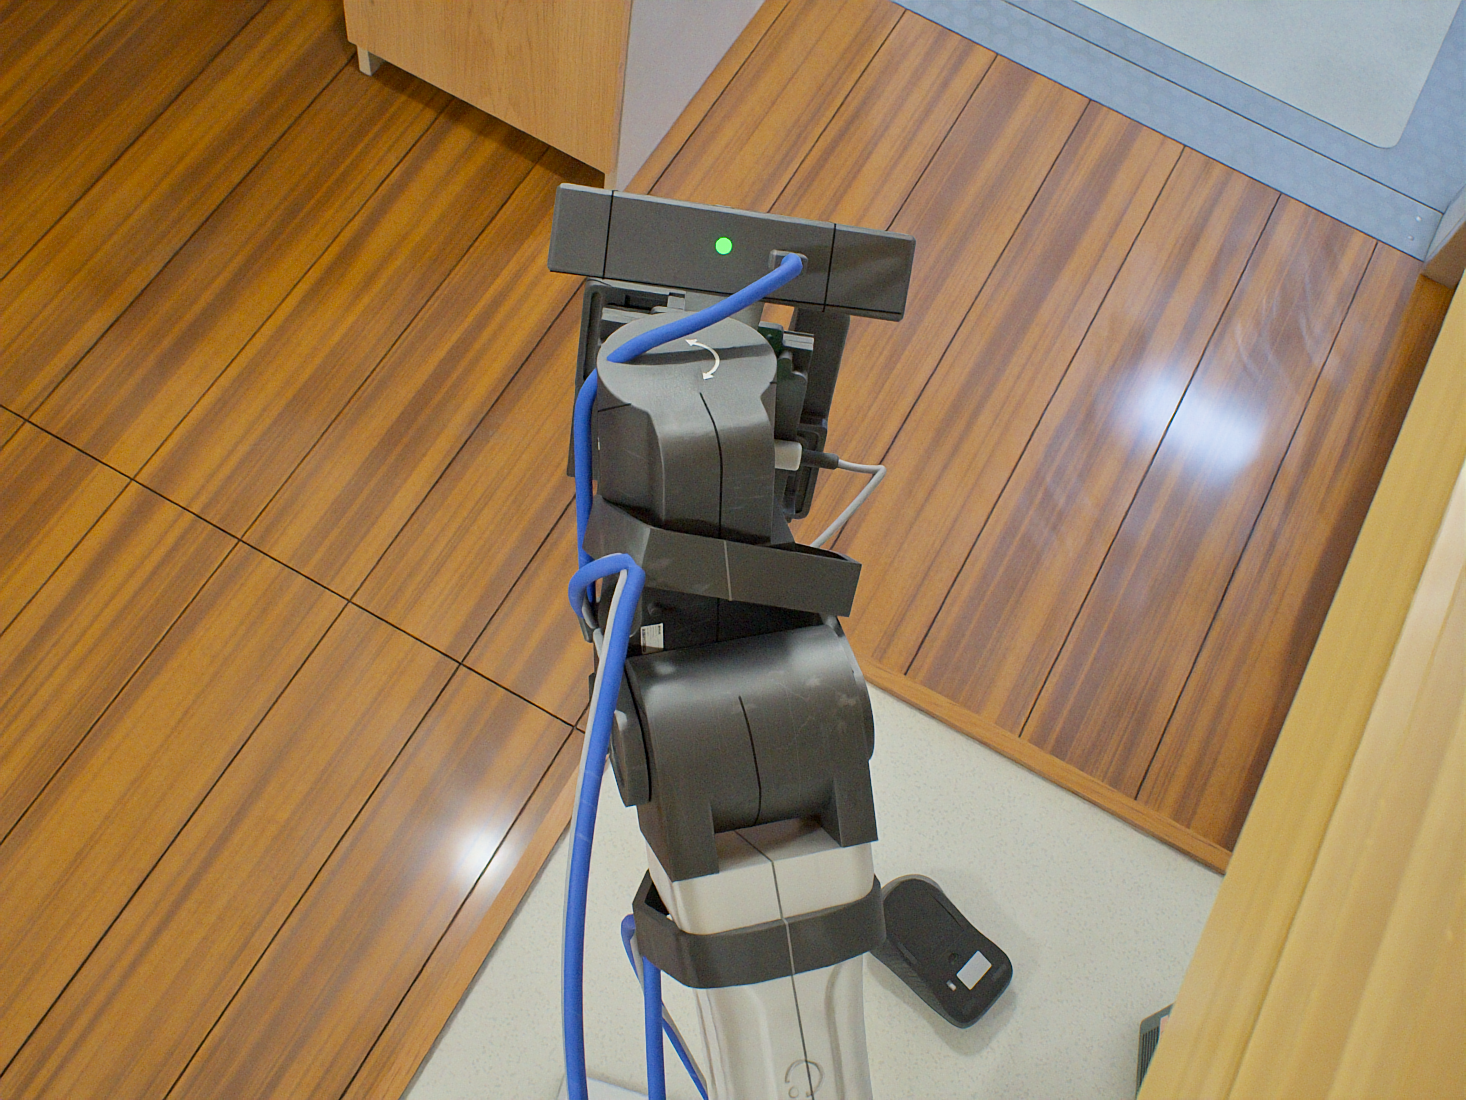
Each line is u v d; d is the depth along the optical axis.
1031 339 2.226
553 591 1.979
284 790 1.834
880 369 2.176
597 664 0.543
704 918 0.513
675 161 2.287
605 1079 1.031
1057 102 2.420
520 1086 1.024
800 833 0.539
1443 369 0.379
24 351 2.035
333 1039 1.724
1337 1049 0.240
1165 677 2.027
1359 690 0.310
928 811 1.135
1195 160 2.402
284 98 2.253
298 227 2.164
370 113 2.260
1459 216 2.295
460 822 1.842
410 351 2.101
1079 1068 1.070
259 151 2.210
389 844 1.821
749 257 0.577
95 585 1.912
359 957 1.764
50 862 1.769
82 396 2.018
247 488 1.990
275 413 2.039
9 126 2.179
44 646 1.873
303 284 2.126
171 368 2.049
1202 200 2.370
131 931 1.748
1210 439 2.190
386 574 1.962
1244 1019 0.275
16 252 2.096
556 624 1.960
